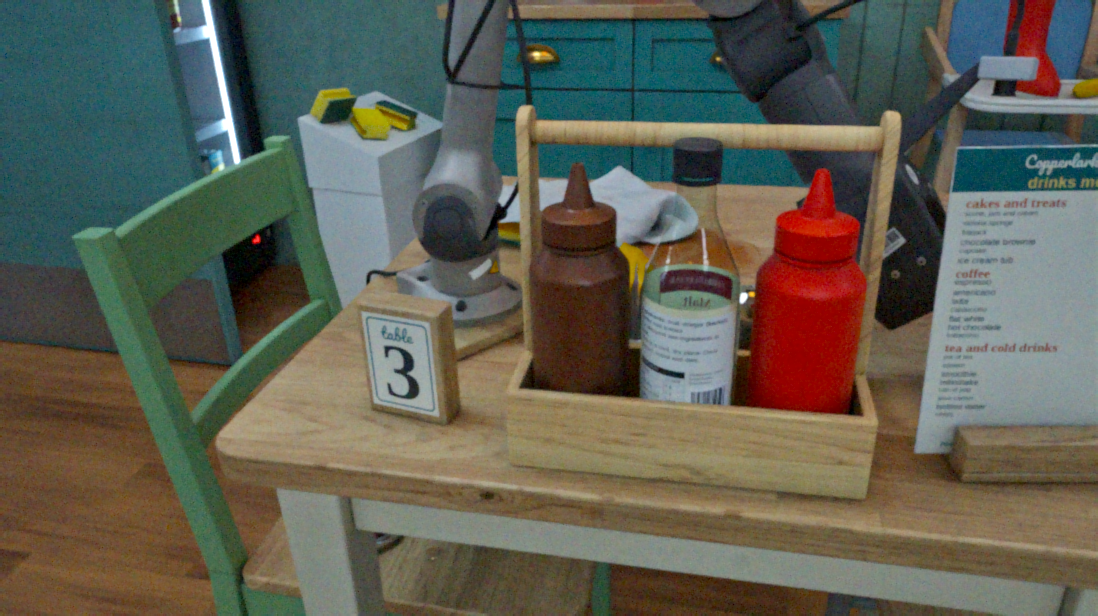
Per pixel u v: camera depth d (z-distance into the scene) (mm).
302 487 603
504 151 2067
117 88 1946
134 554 1586
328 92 2069
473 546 934
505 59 1968
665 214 971
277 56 2551
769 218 1023
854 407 555
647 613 1420
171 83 1904
